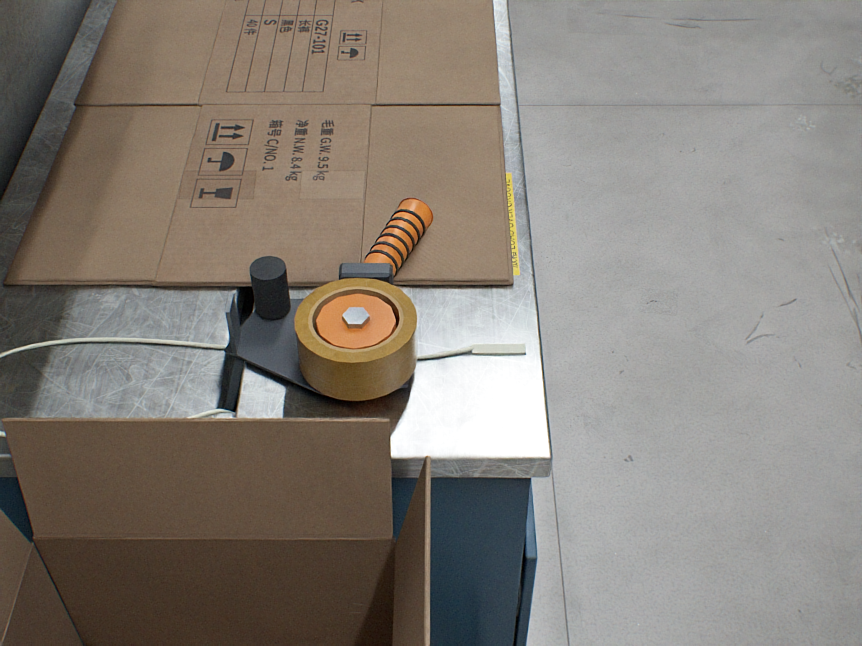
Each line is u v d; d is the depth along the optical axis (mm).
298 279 1043
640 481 1796
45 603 967
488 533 997
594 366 1980
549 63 2713
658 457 1831
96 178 1154
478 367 971
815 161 2418
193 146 1193
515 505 964
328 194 1133
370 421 860
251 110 1241
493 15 1390
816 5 2911
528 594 1080
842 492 1778
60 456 883
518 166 1182
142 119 1230
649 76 2668
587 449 1844
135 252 1071
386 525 924
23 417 864
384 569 968
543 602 1637
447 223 1100
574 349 2011
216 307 1027
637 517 1745
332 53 1327
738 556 1693
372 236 1086
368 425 862
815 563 1683
